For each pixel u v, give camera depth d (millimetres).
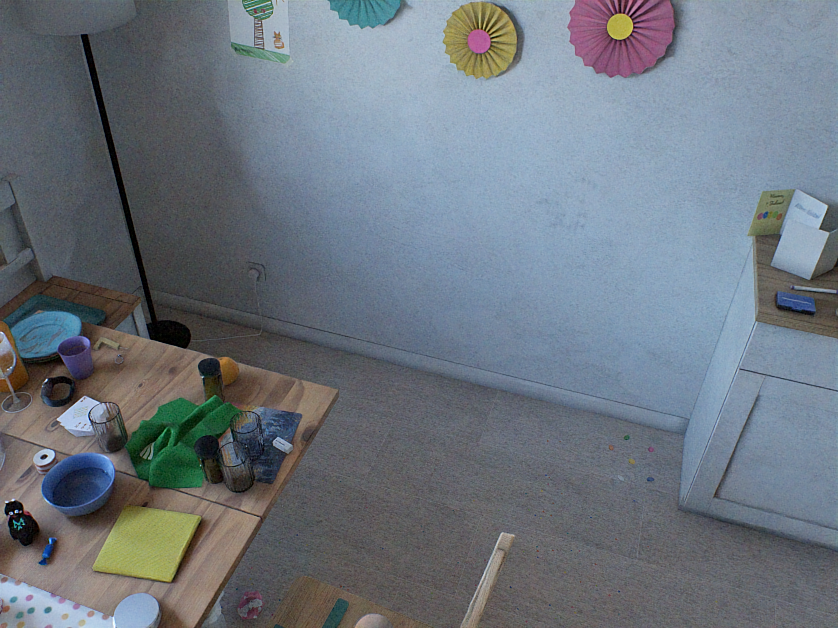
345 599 1697
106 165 2871
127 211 2683
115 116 2735
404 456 2626
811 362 1913
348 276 2827
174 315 3212
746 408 2065
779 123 2000
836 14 1805
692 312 2434
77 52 2593
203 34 2413
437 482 2539
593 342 2637
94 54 2600
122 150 2822
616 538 2377
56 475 1531
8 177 2383
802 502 2210
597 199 2308
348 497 2480
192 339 3091
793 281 1960
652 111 2094
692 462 2397
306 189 2649
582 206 2339
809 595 2228
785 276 1978
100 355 1890
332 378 2928
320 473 2557
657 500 2499
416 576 2255
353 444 2664
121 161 2857
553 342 2695
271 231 2819
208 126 2625
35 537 1463
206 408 1727
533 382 2830
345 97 2383
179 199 2875
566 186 2317
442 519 2420
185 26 2417
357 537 2359
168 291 3212
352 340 3007
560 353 2714
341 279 2847
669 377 2619
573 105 2158
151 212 2966
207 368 1697
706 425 2295
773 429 2087
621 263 2414
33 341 1897
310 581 1731
